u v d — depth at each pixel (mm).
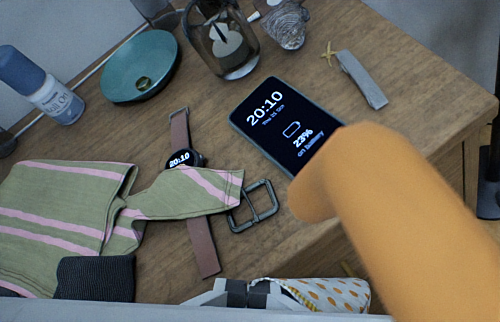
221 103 456
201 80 484
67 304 130
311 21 462
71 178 456
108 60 569
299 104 404
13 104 587
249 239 371
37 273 430
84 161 476
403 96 378
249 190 387
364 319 147
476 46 1053
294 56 448
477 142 409
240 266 362
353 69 391
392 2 812
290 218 365
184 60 511
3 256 449
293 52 451
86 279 392
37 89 487
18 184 483
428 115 361
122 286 388
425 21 895
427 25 907
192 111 467
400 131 363
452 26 952
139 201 432
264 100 423
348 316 148
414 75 383
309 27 459
